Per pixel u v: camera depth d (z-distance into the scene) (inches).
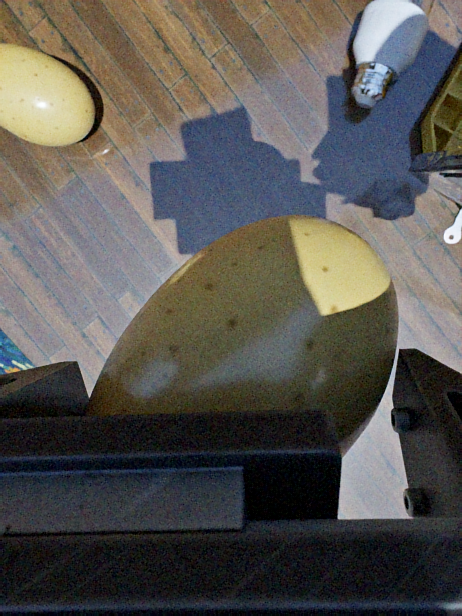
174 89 14.92
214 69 14.77
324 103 14.71
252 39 14.60
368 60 13.13
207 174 15.18
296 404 3.69
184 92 14.91
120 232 15.57
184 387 3.73
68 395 4.40
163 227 15.47
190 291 4.03
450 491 3.36
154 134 15.12
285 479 2.31
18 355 16.29
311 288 3.81
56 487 2.24
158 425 2.40
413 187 14.86
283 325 3.71
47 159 15.42
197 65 14.79
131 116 15.09
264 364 3.66
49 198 15.57
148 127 15.11
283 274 3.85
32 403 3.72
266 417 2.40
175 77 14.87
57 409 4.15
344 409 3.87
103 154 15.29
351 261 4.03
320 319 3.75
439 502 3.59
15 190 15.61
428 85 14.47
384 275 4.26
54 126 13.48
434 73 14.42
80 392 4.69
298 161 14.96
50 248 15.78
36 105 13.08
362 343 3.88
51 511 2.14
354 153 14.84
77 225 15.63
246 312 3.76
